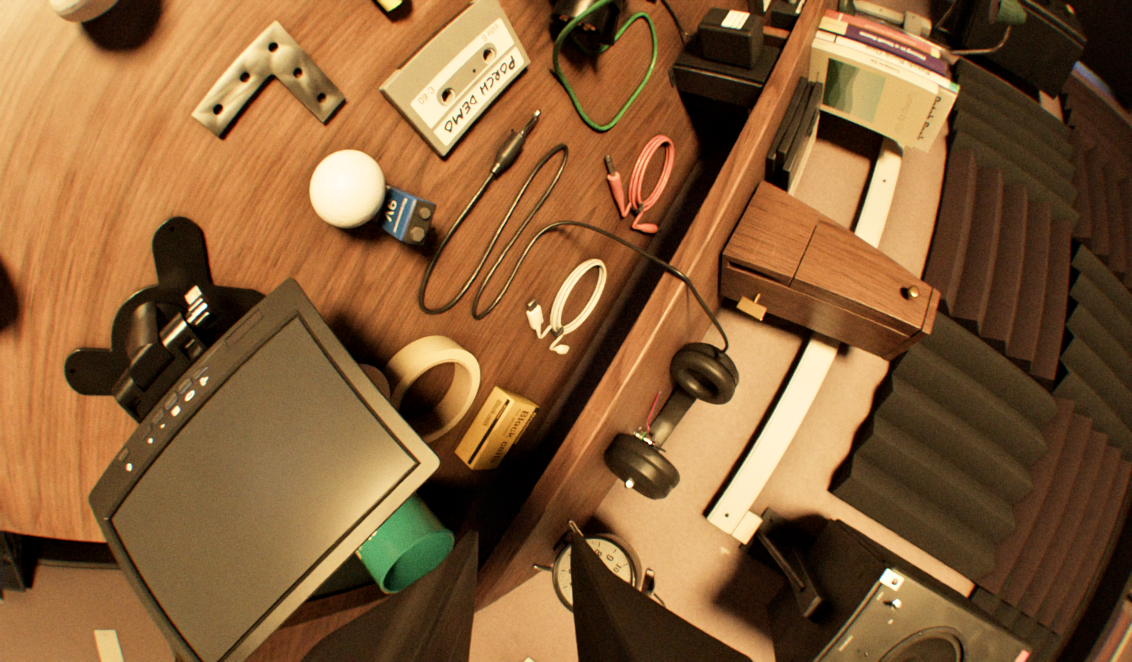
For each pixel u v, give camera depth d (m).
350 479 0.131
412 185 0.227
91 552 0.359
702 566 0.449
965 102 0.361
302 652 0.241
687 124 0.484
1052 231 0.274
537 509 0.312
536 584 0.534
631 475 0.326
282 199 0.162
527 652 0.507
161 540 0.089
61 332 0.072
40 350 0.061
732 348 0.506
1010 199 0.318
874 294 0.284
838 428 0.421
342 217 0.166
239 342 0.129
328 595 0.286
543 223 0.354
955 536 0.281
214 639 0.082
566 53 0.262
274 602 0.101
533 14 0.218
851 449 0.406
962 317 0.345
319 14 0.122
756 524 0.415
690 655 0.052
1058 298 0.254
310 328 0.143
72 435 0.083
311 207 0.179
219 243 0.142
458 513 0.415
